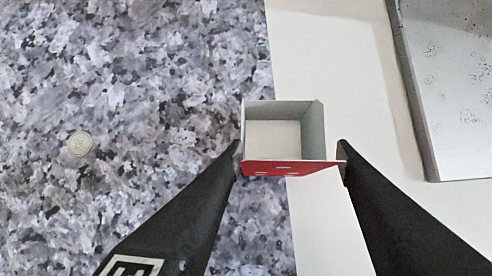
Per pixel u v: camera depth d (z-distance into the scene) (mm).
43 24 269
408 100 228
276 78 240
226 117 235
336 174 219
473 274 57
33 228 227
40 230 226
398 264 66
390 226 74
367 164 110
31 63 260
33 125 246
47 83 255
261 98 236
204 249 87
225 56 247
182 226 80
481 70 214
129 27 261
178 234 77
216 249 213
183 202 92
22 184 235
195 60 249
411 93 222
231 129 232
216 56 248
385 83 232
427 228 72
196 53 250
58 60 259
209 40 252
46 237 224
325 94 234
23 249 223
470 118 206
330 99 233
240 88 240
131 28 261
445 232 70
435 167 202
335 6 251
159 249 71
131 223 222
